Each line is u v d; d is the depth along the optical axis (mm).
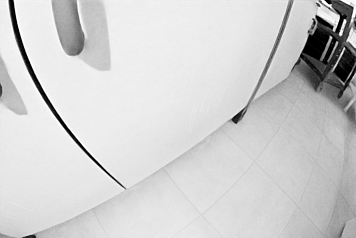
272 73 578
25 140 95
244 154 605
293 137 681
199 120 364
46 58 79
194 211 442
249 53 308
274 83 719
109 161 229
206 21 167
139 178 366
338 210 333
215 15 168
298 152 615
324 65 1247
